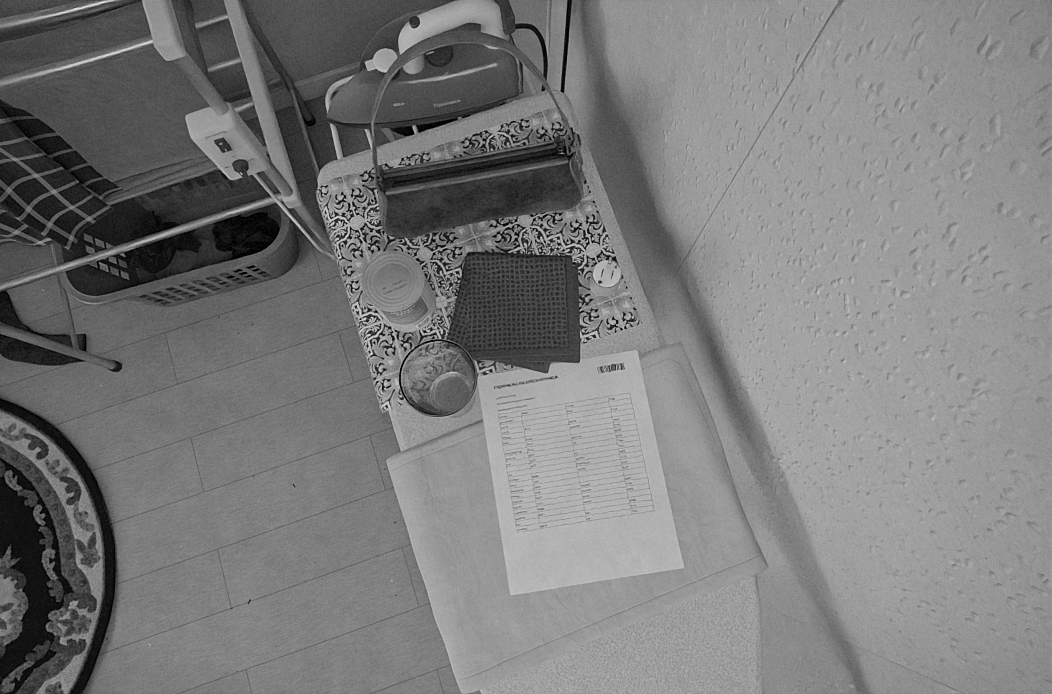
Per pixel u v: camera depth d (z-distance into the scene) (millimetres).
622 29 895
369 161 956
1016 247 394
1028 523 462
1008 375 432
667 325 1138
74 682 1671
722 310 871
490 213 889
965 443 495
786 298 690
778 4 539
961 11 381
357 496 1740
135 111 1324
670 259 1007
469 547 846
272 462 1766
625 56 917
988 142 389
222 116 1034
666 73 800
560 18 1169
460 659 820
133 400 1813
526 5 1386
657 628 822
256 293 1858
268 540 1728
